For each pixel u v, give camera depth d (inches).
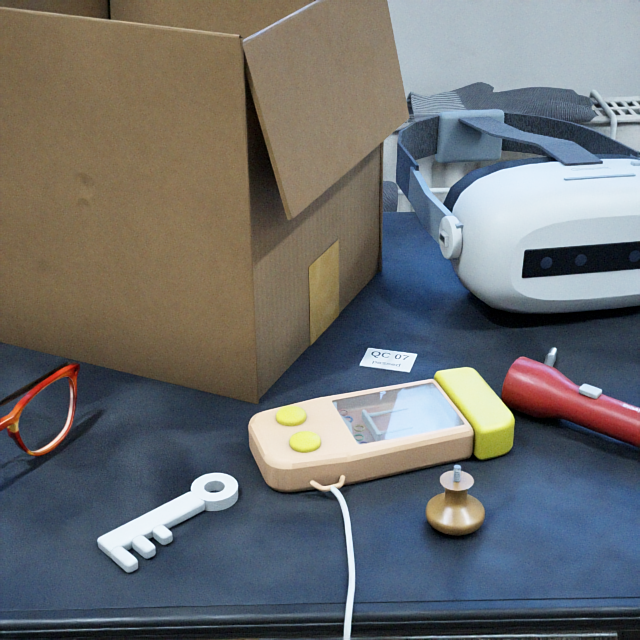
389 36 32.25
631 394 29.97
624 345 32.12
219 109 26.39
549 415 28.48
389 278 35.83
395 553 24.71
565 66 50.93
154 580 24.08
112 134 27.96
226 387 29.95
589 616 23.25
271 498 26.40
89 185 28.94
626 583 23.83
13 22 27.71
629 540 24.99
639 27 50.34
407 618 23.22
